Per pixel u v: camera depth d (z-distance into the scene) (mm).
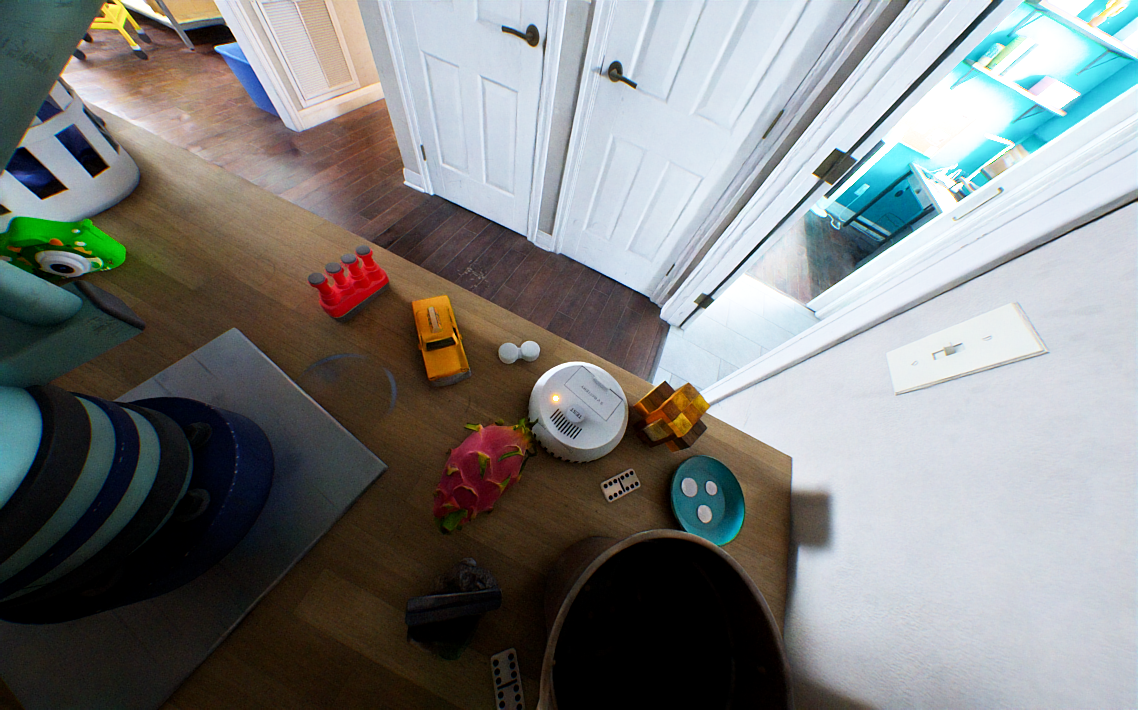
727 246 1282
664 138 1140
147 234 355
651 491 347
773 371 534
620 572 296
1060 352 208
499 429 292
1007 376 231
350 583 249
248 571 229
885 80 706
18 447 127
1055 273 229
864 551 273
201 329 318
